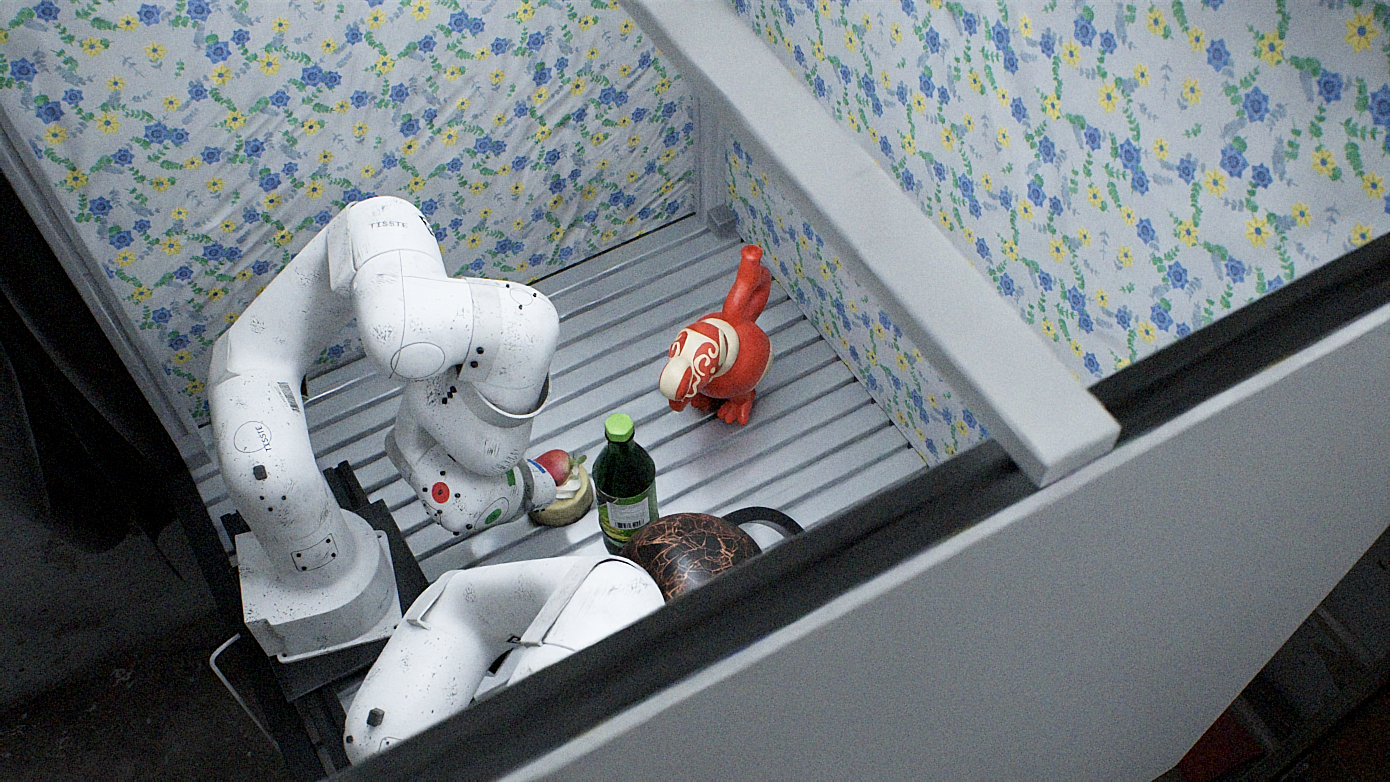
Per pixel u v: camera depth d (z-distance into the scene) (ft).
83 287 3.983
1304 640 6.886
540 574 2.928
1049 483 1.546
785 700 1.587
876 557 1.493
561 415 4.830
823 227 1.727
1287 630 3.174
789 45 4.201
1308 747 5.933
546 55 4.344
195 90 3.776
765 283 4.578
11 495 5.517
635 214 5.190
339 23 3.852
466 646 3.208
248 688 7.402
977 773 2.546
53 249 3.827
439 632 3.190
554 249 5.100
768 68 1.855
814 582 1.477
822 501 4.617
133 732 7.273
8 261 4.392
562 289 5.154
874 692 1.757
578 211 5.005
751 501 4.621
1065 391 1.548
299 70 3.903
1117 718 2.887
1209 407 1.598
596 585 2.762
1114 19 2.844
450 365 3.346
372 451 4.756
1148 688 2.801
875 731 1.914
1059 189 3.288
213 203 4.109
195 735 7.258
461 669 3.192
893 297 1.640
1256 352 1.642
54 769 7.165
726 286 5.150
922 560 1.490
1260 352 1.641
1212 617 2.567
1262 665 3.403
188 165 3.956
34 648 7.093
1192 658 2.798
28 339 4.968
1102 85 2.973
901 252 1.668
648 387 4.902
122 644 7.445
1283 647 7.079
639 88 4.677
